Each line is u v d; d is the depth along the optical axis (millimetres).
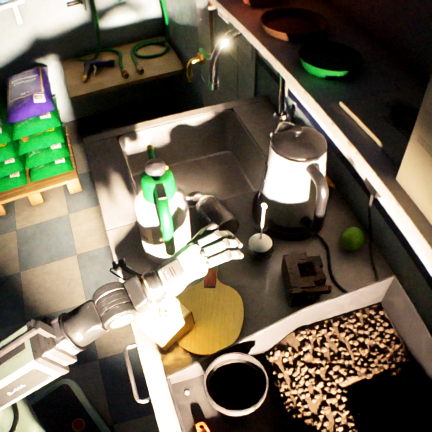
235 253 831
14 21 2054
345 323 796
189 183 1389
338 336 789
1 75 2290
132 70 2147
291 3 821
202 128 1346
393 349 761
